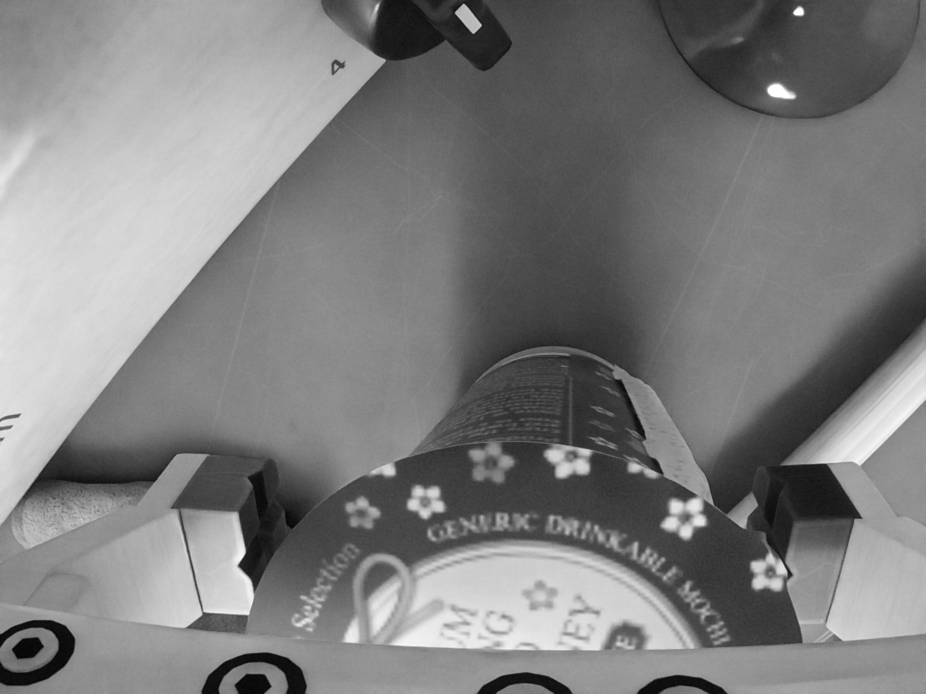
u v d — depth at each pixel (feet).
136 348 0.687
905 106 0.557
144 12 0.366
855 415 0.554
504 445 0.276
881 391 0.548
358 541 0.291
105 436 0.709
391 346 0.651
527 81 0.598
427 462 0.281
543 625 0.286
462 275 0.633
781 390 0.611
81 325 0.531
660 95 0.586
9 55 0.377
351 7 0.419
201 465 0.353
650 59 0.582
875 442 0.552
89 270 0.487
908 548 0.274
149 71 0.387
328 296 0.652
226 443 0.690
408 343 0.649
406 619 0.294
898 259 0.579
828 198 0.580
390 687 0.187
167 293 0.592
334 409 0.669
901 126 0.560
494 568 0.285
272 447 0.684
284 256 0.651
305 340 0.662
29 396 0.548
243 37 0.420
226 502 0.324
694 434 0.627
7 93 0.381
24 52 0.376
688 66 0.578
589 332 0.626
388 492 0.285
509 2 0.589
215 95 0.444
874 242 0.580
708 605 0.275
